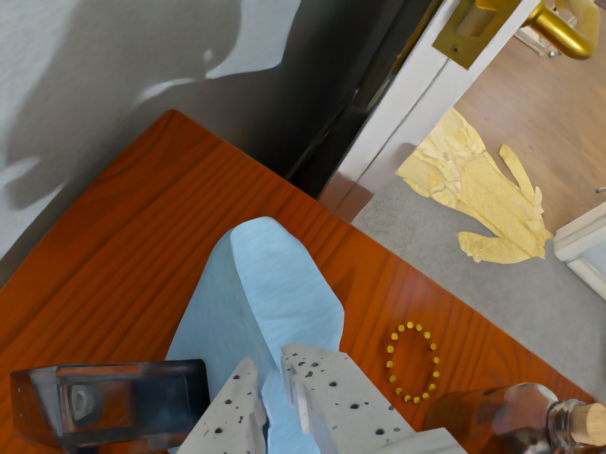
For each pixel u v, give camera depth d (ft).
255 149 2.031
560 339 4.337
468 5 0.484
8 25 0.366
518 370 0.728
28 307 0.549
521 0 0.433
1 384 0.489
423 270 4.183
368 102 4.760
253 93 1.429
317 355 0.340
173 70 0.818
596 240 4.216
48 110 0.532
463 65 0.569
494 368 0.716
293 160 3.685
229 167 0.741
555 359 4.200
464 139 5.152
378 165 0.864
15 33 0.383
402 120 0.735
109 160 0.809
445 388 0.675
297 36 1.439
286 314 0.634
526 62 6.822
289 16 1.220
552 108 6.393
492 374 0.710
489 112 5.650
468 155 5.026
